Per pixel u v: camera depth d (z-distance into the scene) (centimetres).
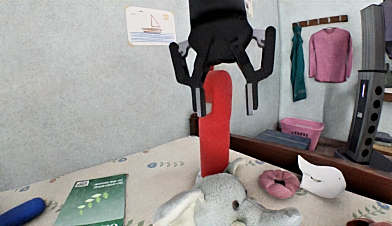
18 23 35.9
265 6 144.1
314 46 143.0
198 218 16.0
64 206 32.9
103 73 62.3
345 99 131.0
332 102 143.4
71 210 31.9
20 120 42.9
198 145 73.7
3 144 38.9
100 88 62.6
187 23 85.5
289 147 52.0
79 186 42.2
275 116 197.4
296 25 153.9
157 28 74.3
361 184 30.9
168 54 81.5
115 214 32.5
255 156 63.1
